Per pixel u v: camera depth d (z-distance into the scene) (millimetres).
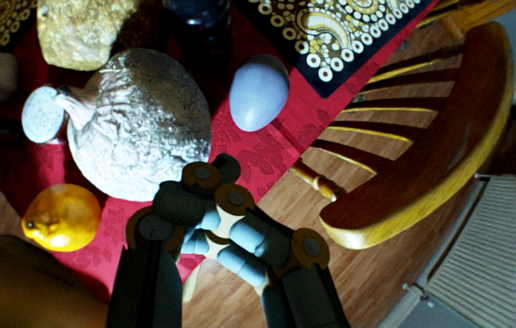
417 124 1130
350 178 1062
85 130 100
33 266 202
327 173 1037
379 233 167
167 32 198
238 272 71
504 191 959
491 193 1036
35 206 128
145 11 146
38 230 117
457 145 183
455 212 1240
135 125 102
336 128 418
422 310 1031
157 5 157
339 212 204
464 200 1254
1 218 736
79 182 190
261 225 58
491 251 836
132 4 135
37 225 117
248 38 214
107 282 200
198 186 70
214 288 968
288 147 228
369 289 1133
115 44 143
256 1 209
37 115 151
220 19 133
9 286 154
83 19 121
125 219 201
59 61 145
